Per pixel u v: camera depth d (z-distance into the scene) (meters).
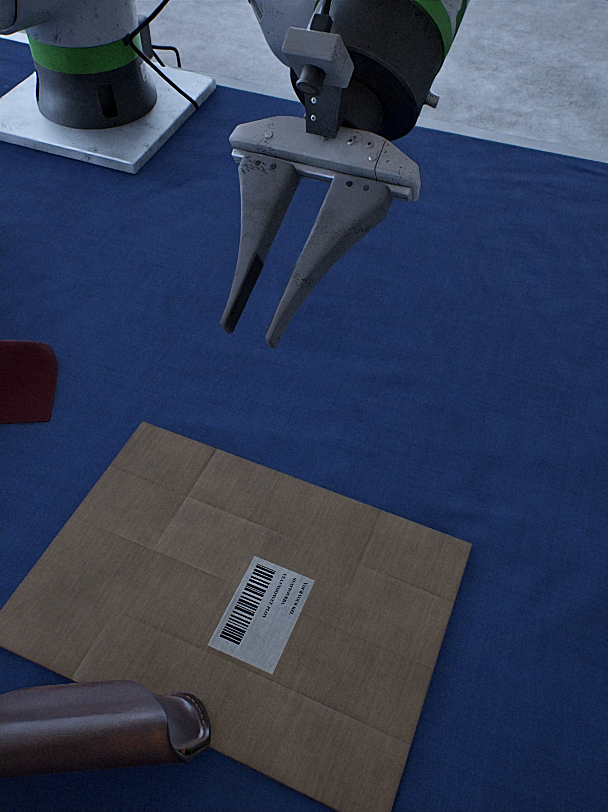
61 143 0.892
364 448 0.618
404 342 0.702
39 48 0.864
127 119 0.921
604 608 0.528
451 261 0.784
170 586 0.528
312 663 0.493
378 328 0.714
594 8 3.390
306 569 0.539
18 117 0.929
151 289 0.746
